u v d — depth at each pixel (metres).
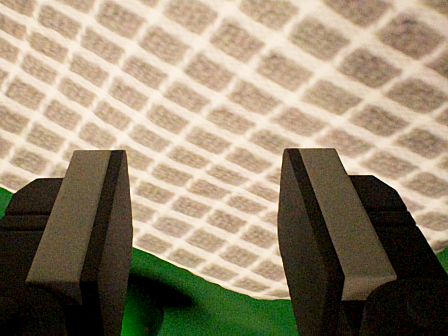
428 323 0.060
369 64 0.122
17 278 0.074
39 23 0.150
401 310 0.062
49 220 0.078
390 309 0.062
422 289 0.063
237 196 0.179
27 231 0.082
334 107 0.135
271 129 0.147
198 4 0.128
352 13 0.115
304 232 0.083
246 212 0.186
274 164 0.158
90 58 0.153
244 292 0.214
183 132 0.160
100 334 0.072
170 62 0.141
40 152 0.186
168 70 0.144
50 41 0.154
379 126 0.136
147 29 0.137
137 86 0.153
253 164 0.161
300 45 0.125
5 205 0.380
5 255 0.078
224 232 0.194
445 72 0.118
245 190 0.176
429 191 0.149
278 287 0.206
